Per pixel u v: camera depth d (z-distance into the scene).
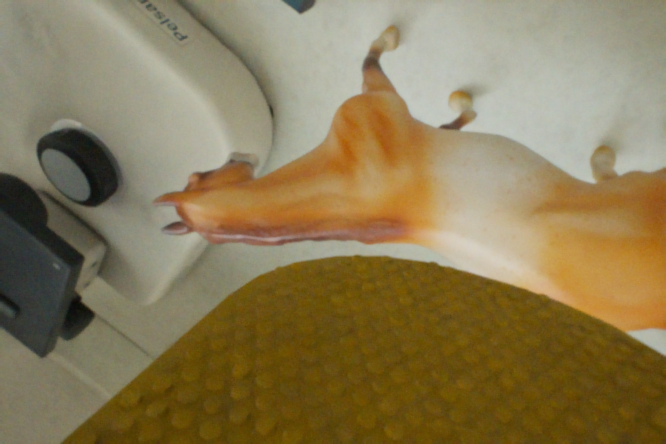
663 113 0.254
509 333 0.111
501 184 0.182
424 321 0.111
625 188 0.185
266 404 0.082
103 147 0.366
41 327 0.336
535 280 0.177
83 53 0.327
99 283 0.607
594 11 0.244
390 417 0.085
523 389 0.096
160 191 0.368
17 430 0.595
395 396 0.089
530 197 0.180
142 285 0.451
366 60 0.251
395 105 0.215
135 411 0.078
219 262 0.480
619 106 0.260
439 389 0.093
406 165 0.194
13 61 0.362
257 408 0.082
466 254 0.190
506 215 0.179
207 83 0.308
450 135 0.202
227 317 0.101
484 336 0.110
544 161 0.190
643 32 0.241
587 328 0.118
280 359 0.093
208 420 0.079
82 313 0.417
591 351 0.111
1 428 0.591
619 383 0.102
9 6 0.334
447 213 0.188
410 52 0.290
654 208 0.178
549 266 0.173
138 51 0.305
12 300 0.332
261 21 0.323
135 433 0.075
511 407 0.092
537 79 0.269
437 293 0.122
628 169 0.274
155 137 0.339
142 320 0.610
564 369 0.104
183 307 0.553
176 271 0.425
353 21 0.296
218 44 0.327
